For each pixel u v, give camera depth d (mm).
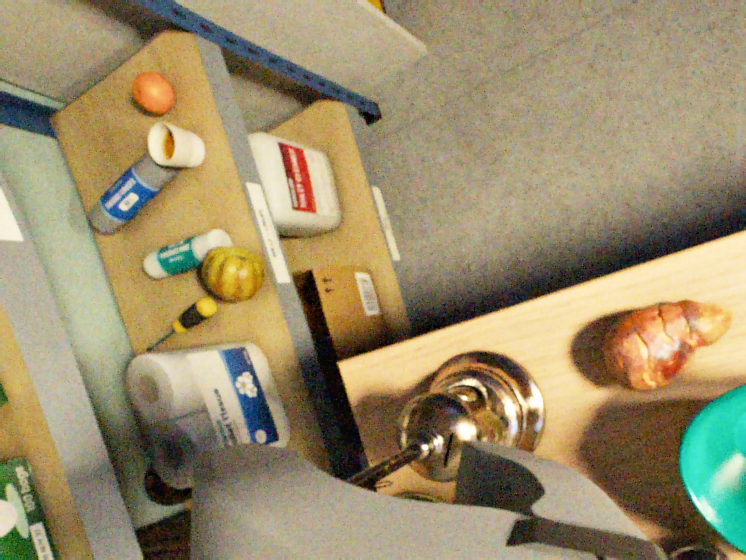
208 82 930
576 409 462
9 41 988
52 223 1077
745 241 390
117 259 1103
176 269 989
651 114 1157
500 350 481
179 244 966
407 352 520
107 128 1046
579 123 1217
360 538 106
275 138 1165
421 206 1408
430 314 1453
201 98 943
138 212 1055
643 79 1151
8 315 599
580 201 1246
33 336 614
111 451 1074
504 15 1241
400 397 533
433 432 395
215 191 967
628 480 456
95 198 1096
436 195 1385
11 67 1039
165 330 1084
